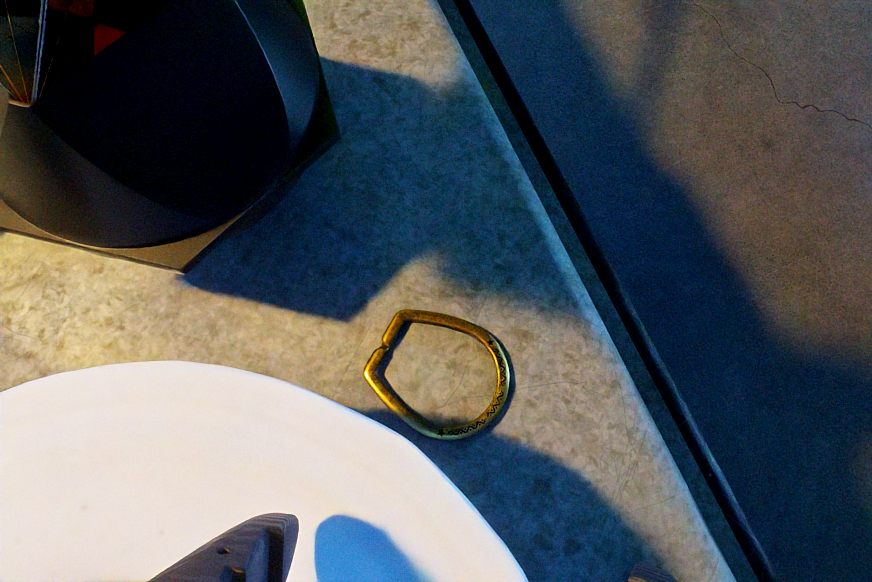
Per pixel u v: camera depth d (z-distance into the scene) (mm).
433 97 191
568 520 152
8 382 164
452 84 193
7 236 177
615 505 153
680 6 904
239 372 111
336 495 103
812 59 872
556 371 164
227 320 169
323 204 180
